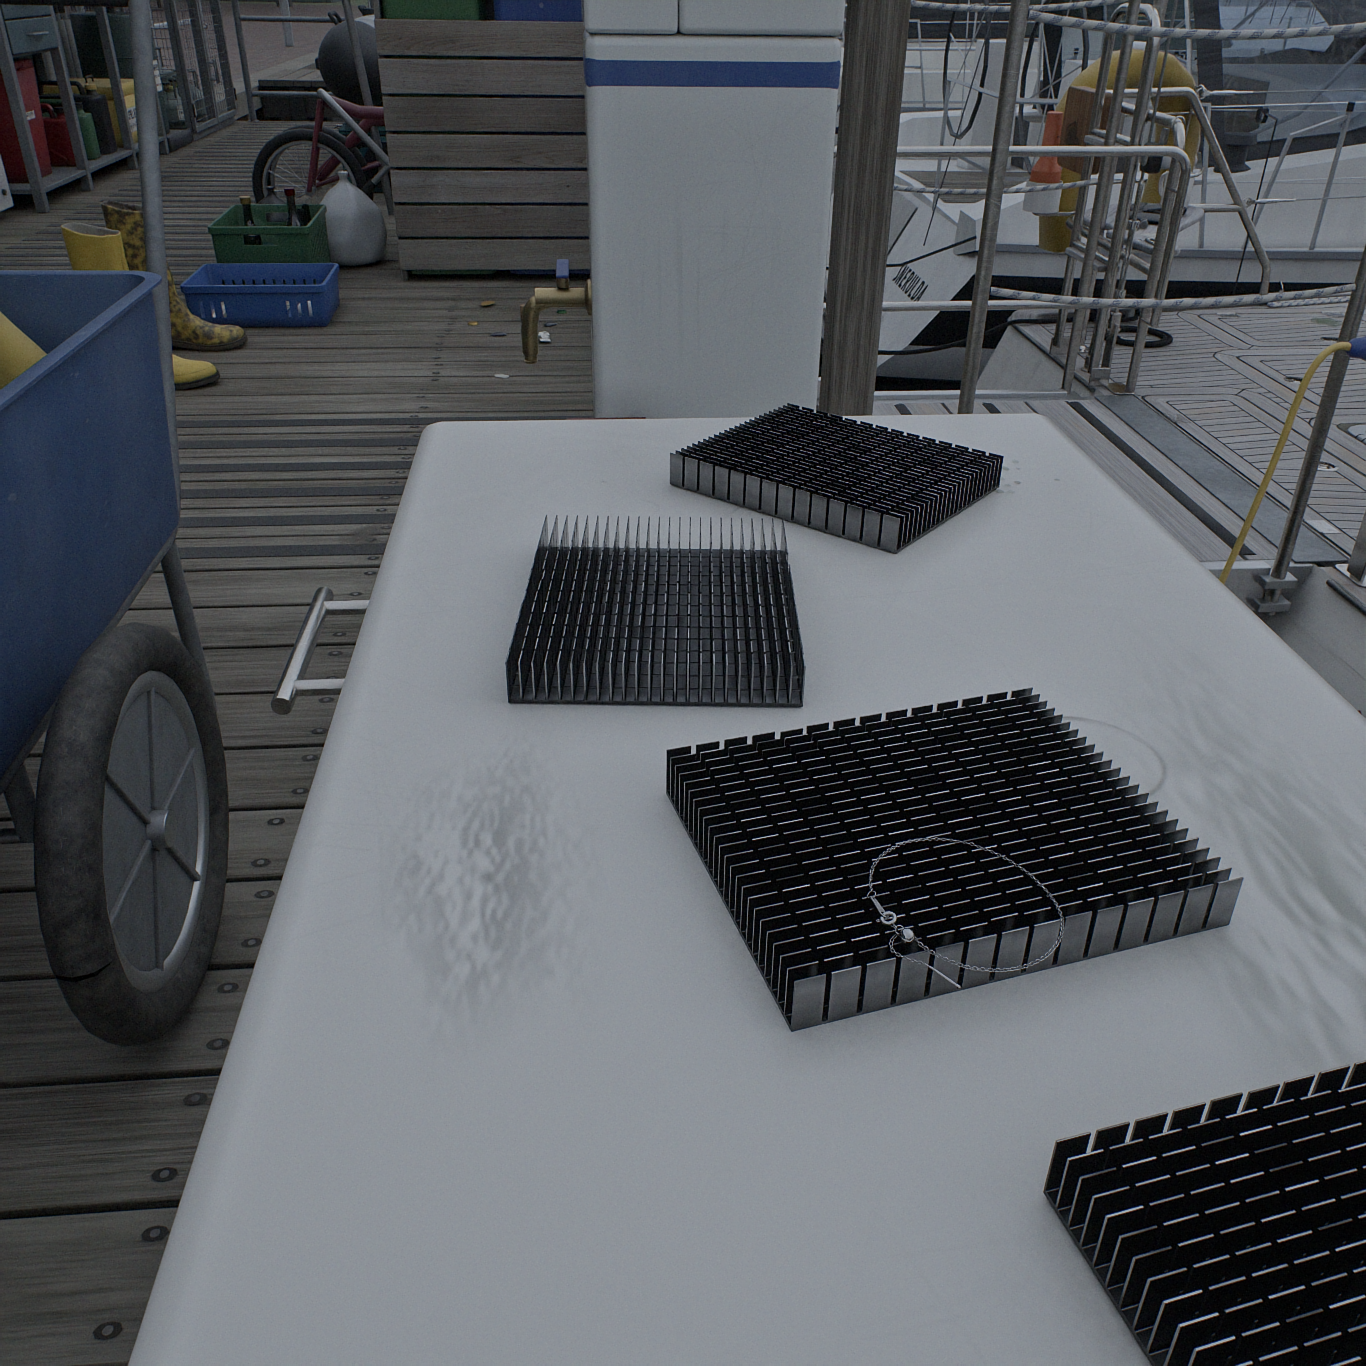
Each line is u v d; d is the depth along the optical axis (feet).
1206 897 1.539
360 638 2.248
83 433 4.015
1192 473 8.484
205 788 4.289
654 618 2.211
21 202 16.977
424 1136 1.281
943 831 1.670
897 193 22.870
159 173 5.050
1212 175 18.434
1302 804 1.815
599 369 4.845
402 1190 1.224
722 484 2.785
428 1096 1.326
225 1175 1.238
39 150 16.912
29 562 3.628
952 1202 1.222
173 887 4.001
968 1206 1.218
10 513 3.494
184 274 13.340
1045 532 2.678
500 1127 1.292
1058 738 1.836
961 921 1.478
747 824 1.636
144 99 4.990
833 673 2.131
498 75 12.279
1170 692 2.091
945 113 20.139
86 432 4.041
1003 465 3.036
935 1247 1.179
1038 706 1.909
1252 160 19.081
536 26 12.090
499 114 12.458
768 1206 1.214
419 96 12.383
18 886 4.588
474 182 12.761
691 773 1.727
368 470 8.351
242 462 8.446
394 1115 1.303
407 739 1.931
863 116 5.232
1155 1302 1.086
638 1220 1.199
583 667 1.990
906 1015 1.438
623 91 4.345
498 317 11.988
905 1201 1.222
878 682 2.106
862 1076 1.358
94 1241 3.326
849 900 1.495
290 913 1.583
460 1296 1.129
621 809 1.779
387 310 12.156
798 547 2.591
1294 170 18.235
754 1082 1.348
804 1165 1.256
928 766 1.779
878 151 5.308
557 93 12.406
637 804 1.790
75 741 3.270
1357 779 1.873
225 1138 1.281
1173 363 10.900
